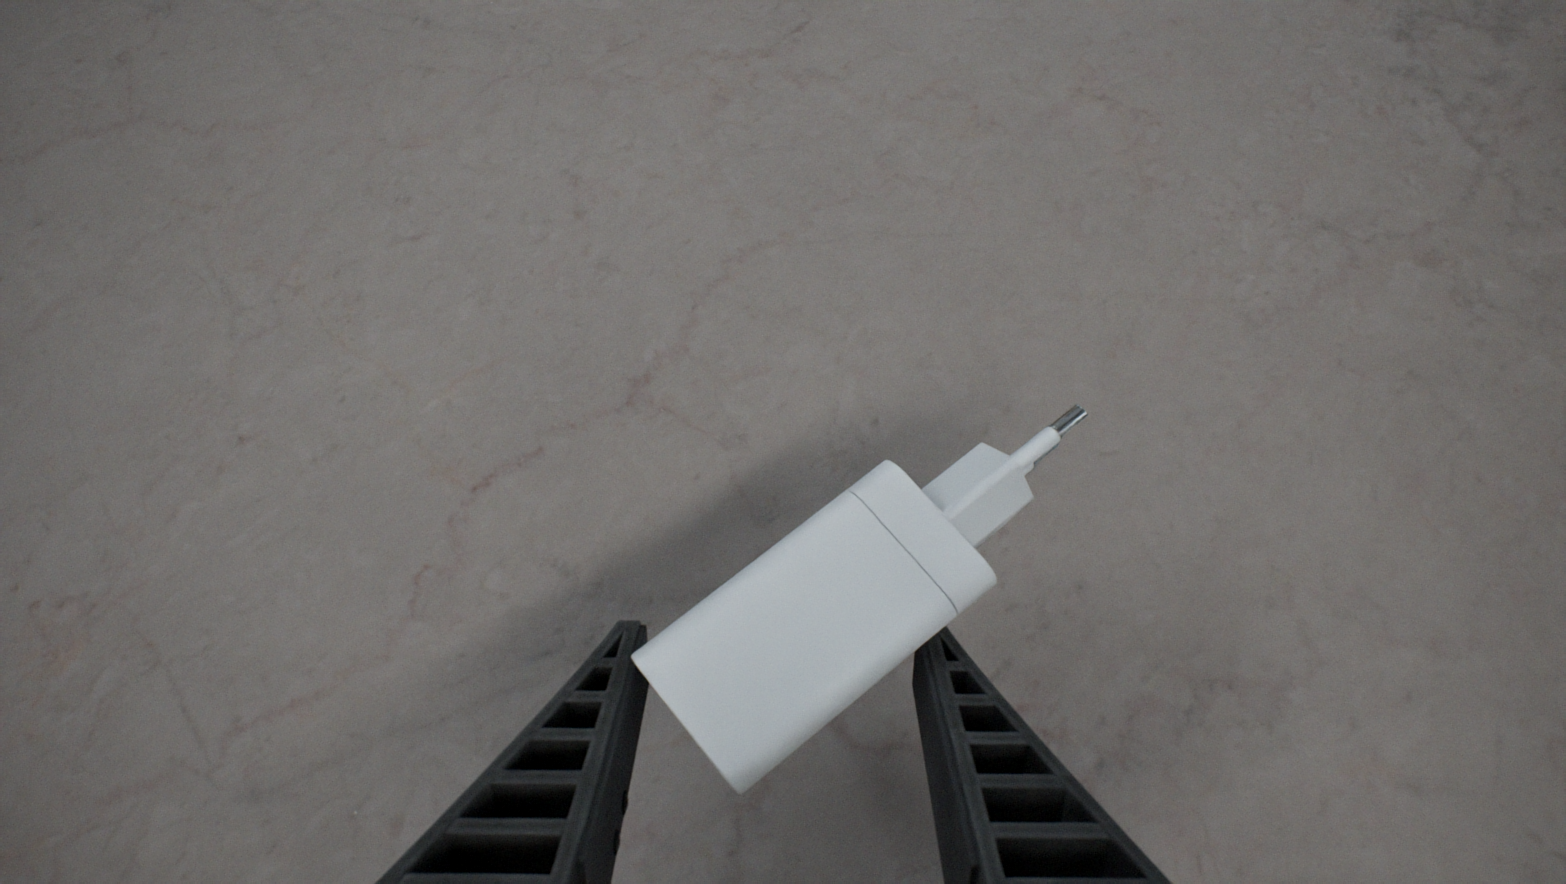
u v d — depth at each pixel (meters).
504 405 0.265
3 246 0.301
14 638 0.247
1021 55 0.303
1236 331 0.258
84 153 0.314
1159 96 0.292
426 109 0.311
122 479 0.264
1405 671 0.219
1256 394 0.250
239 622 0.244
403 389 0.269
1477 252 0.262
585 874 0.121
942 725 0.147
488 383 0.268
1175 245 0.270
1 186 0.311
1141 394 0.252
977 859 0.122
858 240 0.279
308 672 0.238
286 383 0.273
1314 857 0.205
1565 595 0.224
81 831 0.226
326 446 0.263
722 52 0.312
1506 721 0.214
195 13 0.338
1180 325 0.260
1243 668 0.222
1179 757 0.215
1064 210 0.278
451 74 0.317
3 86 0.330
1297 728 0.216
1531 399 0.244
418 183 0.299
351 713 0.233
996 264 0.272
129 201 0.305
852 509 0.162
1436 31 0.295
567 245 0.285
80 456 0.268
